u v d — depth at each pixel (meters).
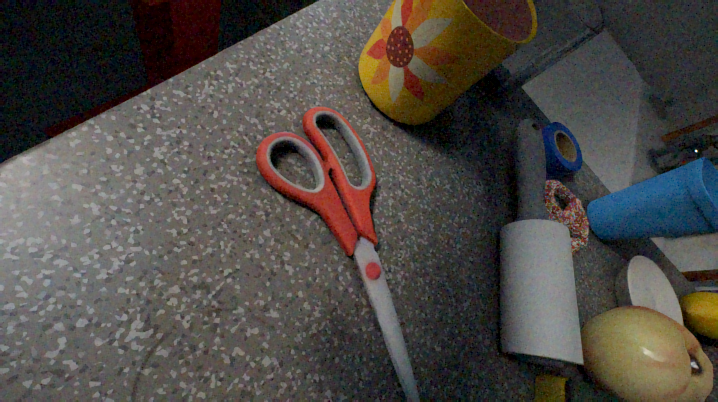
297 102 0.215
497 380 0.228
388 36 0.206
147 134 0.164
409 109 0.234
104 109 0.934
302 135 0.209
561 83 0.843
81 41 0.971
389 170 0.237
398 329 0.193
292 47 0.227
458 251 0.247
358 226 0.199
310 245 0.190
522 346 0.207
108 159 0.153
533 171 0.270
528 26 0.201
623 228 0.327
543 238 0.229
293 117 0.210
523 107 0.363
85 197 0.144
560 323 0.205
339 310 0.187
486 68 0.199
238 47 0.205
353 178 0.219
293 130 0.207
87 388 0.127
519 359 0.220
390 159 0.241
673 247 0.530
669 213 0.291
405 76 0.211
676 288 0.414
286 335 0.168
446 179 0.264
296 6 1.278
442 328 0.218
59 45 0.941
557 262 0.222
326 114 0.211
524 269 0.226
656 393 0.219
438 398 0.201
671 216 0.291
